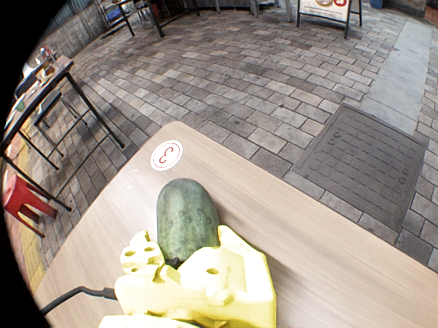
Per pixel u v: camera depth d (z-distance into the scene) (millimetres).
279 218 195
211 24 2428
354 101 1294
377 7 2282
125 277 69
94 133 1609
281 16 2247
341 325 138
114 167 1326
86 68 2866
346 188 1004
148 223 212
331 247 174
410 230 831
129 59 2371
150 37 2707
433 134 1071
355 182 1012
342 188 1008
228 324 73
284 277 167
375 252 164
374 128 1157
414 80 1349
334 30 1892
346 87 1372
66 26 3406
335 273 162
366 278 154
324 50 1669
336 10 1615
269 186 214
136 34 3089
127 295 68
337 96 1336
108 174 1302
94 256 198
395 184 965
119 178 252
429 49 1614
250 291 76
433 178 932
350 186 1002
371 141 1114
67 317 156
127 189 240
